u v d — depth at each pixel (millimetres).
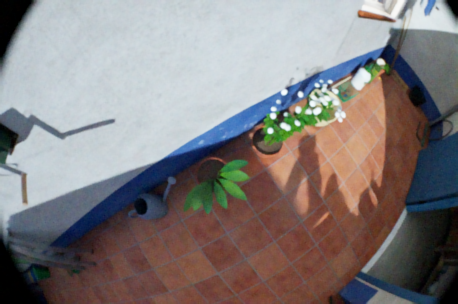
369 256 878
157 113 528
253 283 885
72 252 604
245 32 429
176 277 887
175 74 435
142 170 787
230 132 1084
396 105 1412
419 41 836
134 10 192
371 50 1226
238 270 925
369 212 1021
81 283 672
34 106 134
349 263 884
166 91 471
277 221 1044
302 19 468
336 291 797
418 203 802
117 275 827
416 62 1132
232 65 545
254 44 500
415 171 1085
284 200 1091
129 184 811
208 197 779
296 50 653
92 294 652
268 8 368
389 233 924
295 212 1063
